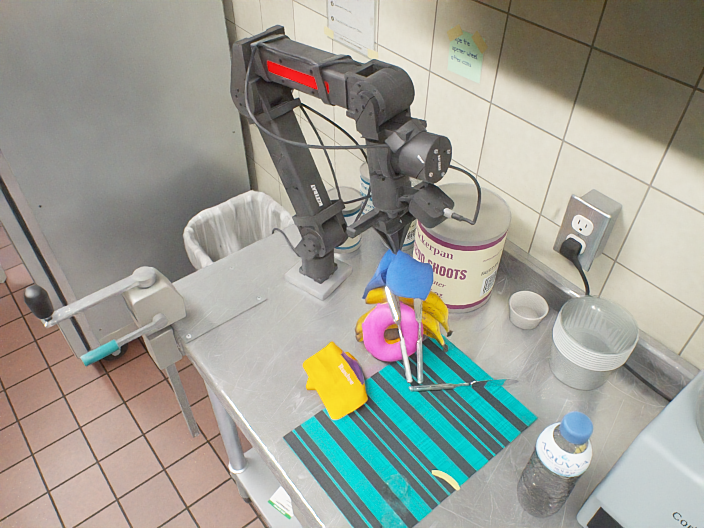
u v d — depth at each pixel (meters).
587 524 0.749
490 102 0.982
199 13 1.471
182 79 1.544
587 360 0.856
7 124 1.331
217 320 1.021
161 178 1.678
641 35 0.733
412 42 1.066
